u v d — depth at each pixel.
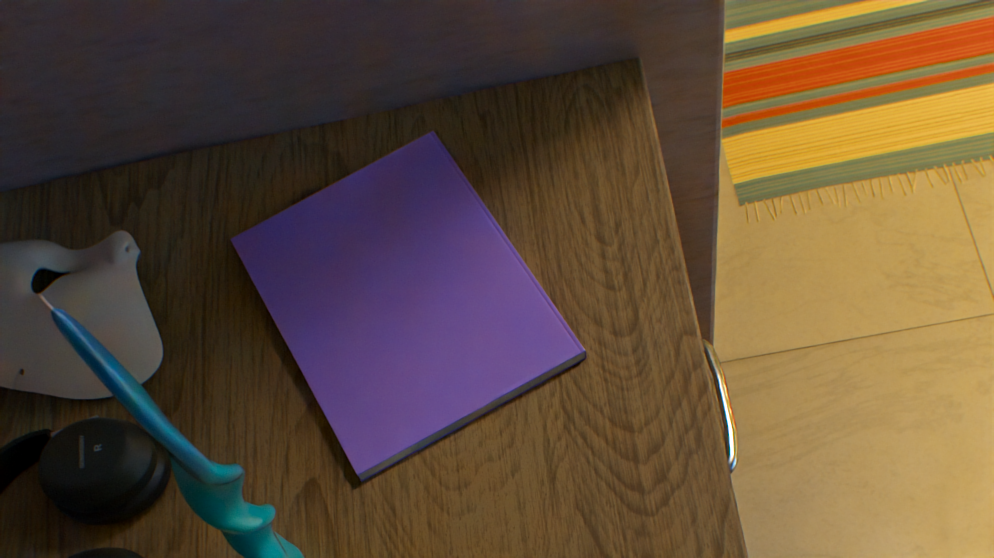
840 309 1.517
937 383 1.451
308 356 0.740
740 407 1.485
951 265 1.514
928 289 1.506
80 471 0.692
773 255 1.568
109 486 0.693
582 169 0.775
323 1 0.745
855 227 1.563
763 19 1.731
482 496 0.690
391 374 0.724
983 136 1.581
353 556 0.689
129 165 0.849
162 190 0.833
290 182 0.815
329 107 0.830
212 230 0.810
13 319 0.751
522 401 0.712
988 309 1.480
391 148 0.812
